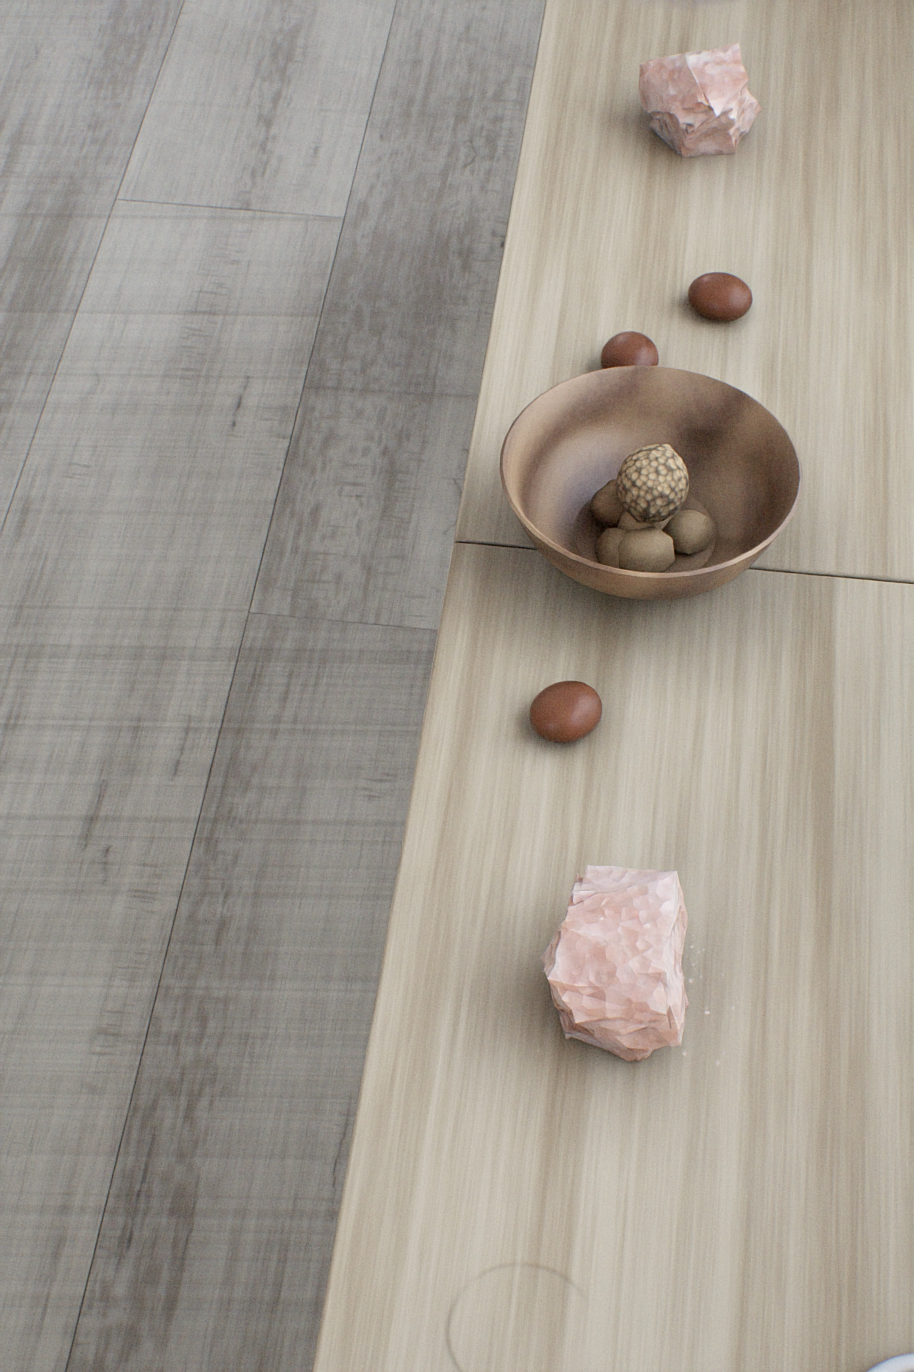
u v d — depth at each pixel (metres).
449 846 0.945
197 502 1.845
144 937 1.579
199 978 1.559
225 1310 1.406
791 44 1.302
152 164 2.121
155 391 1.927
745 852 0.944
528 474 1.046
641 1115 0.866
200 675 1.729
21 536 1.820
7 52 2.231
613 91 1.273
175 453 1.880
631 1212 0.840
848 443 1.097
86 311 1.991
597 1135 0.860
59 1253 1.430
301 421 1.905
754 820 0.954
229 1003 1.546
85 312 1.990
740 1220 0.838
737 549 1.033
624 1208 0.841
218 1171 1.466
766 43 1.303
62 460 1.874
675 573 0.979
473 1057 0.881
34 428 1.898
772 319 1.153
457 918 0.922
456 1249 0.831
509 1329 0.811
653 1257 0.829
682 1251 0.831
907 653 1.013
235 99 2.185
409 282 2.017
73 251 2.042
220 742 1.689
